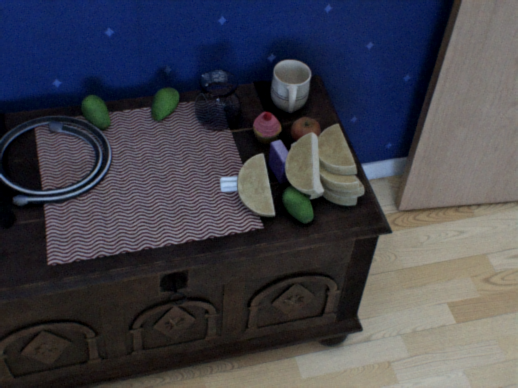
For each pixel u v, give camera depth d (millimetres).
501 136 2295
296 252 1791
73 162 1849
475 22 1967
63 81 1978
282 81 2024
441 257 2386
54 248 1691
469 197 2483
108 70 1988
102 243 1708
